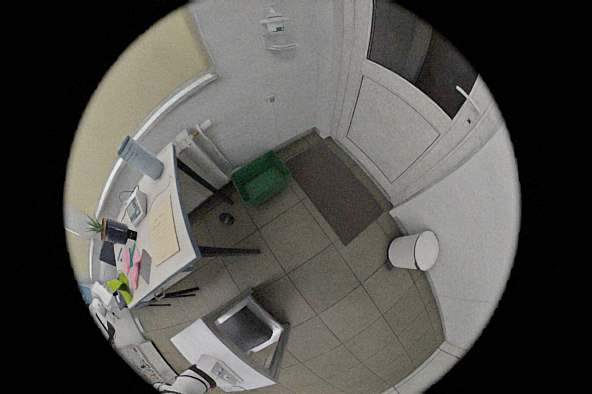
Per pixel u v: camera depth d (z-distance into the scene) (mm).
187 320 841
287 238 1035
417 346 512
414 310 711
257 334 618
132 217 335
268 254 1010
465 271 338
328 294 885
